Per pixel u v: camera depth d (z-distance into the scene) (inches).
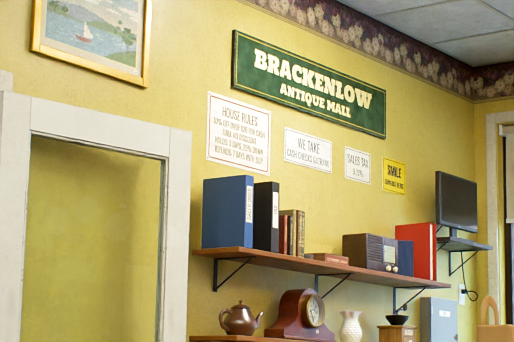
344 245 230.27
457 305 271.24
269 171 218.49
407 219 256.94
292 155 224.78
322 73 234.45
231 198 196.69
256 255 197.23
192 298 198.14
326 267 213.37
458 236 274.75
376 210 247.15
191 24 204.68
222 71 210.33
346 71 242.95
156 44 196.93
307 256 213.06
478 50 276.15
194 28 205.23
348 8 245.76
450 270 269.62
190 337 195.52
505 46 272.63
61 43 179.18
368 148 246.94
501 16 251.34
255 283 212.16
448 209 258.21
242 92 214.39
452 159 275.96
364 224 242.93
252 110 216.10
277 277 217.56
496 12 248.06
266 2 222.83
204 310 200.30
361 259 227.52
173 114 198.69
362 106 245.20
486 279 278.26
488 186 281.09
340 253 234.88
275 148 220.83
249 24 218.01
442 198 256.52
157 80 196.28
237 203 195.78
